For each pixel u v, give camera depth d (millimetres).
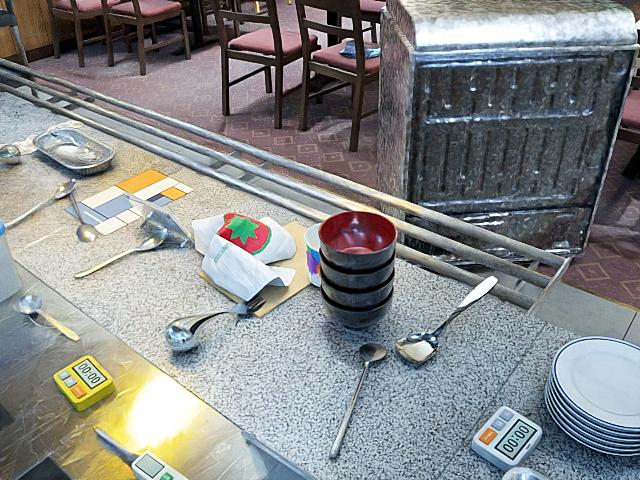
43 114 1728
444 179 2054
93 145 1482
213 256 1008
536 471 675
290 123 3534
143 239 1158
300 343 908
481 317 943
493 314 948
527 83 1865
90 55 4860
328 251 826
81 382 828
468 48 1781
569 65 1839
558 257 1168
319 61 3229
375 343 897
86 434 775
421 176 2047
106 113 1888
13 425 789
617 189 2782
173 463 736
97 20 4972
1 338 933
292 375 854
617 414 702
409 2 1937
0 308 995
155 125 3578
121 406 814
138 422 790
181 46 4969
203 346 908
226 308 980
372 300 858
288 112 3677
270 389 833
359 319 874
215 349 902
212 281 1035
